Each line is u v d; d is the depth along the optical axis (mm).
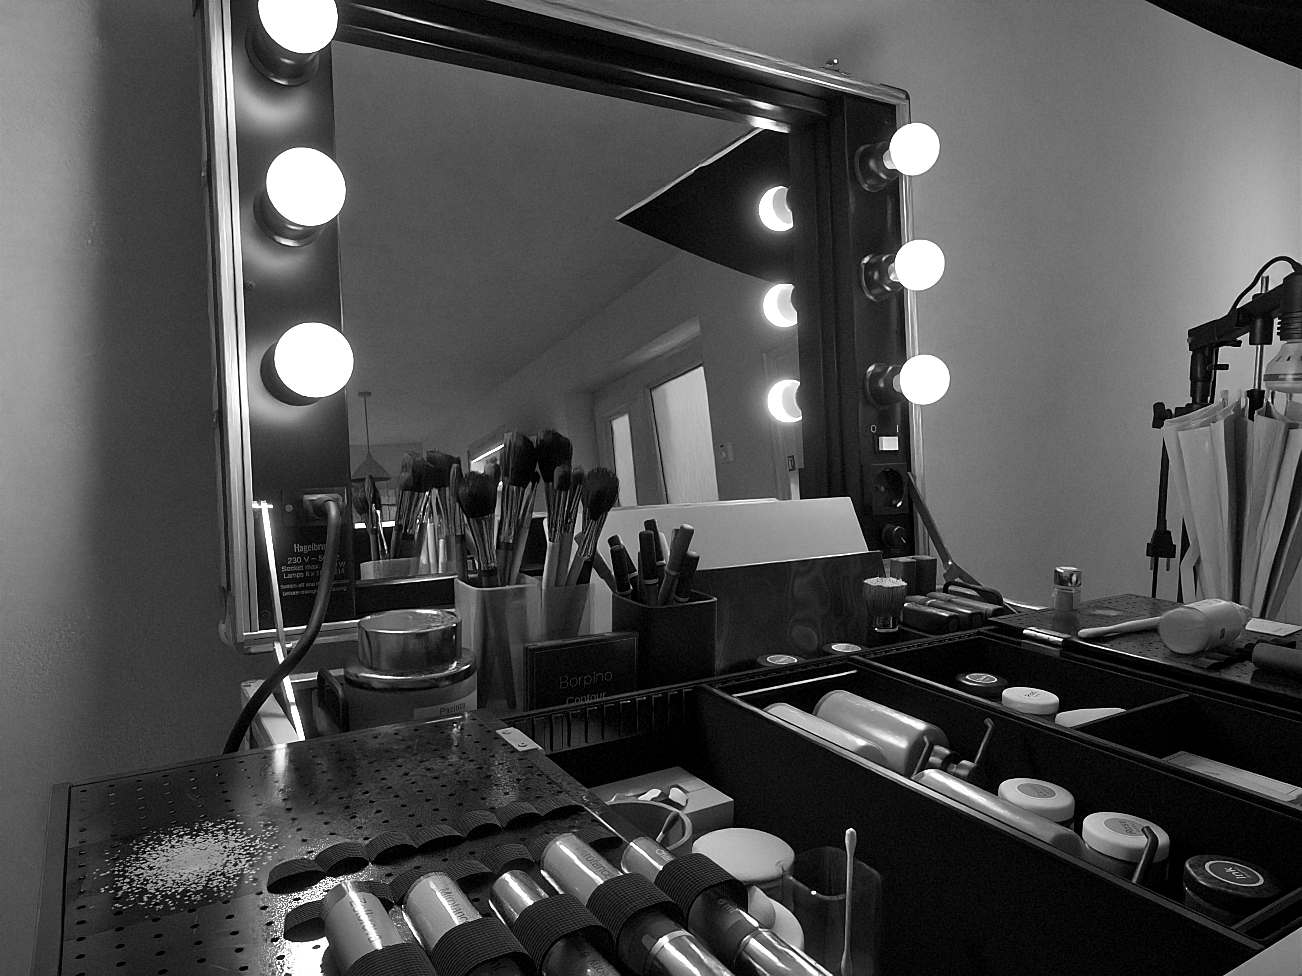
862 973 442
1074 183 1349
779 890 465
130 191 655
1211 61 1558
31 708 647
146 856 335
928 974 425
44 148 624
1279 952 294
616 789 541
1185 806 445
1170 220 1522
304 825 362
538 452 617
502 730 466
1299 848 403
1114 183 1412
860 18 1065
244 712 505
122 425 665
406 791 394
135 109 653
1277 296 1041
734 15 958
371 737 457
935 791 430
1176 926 325
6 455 626
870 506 872
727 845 491
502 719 514
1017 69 1246
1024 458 1333
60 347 639
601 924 260
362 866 330
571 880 297
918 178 1147
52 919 295
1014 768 528
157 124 662
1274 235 1758
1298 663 568
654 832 478
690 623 611
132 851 340
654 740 570
